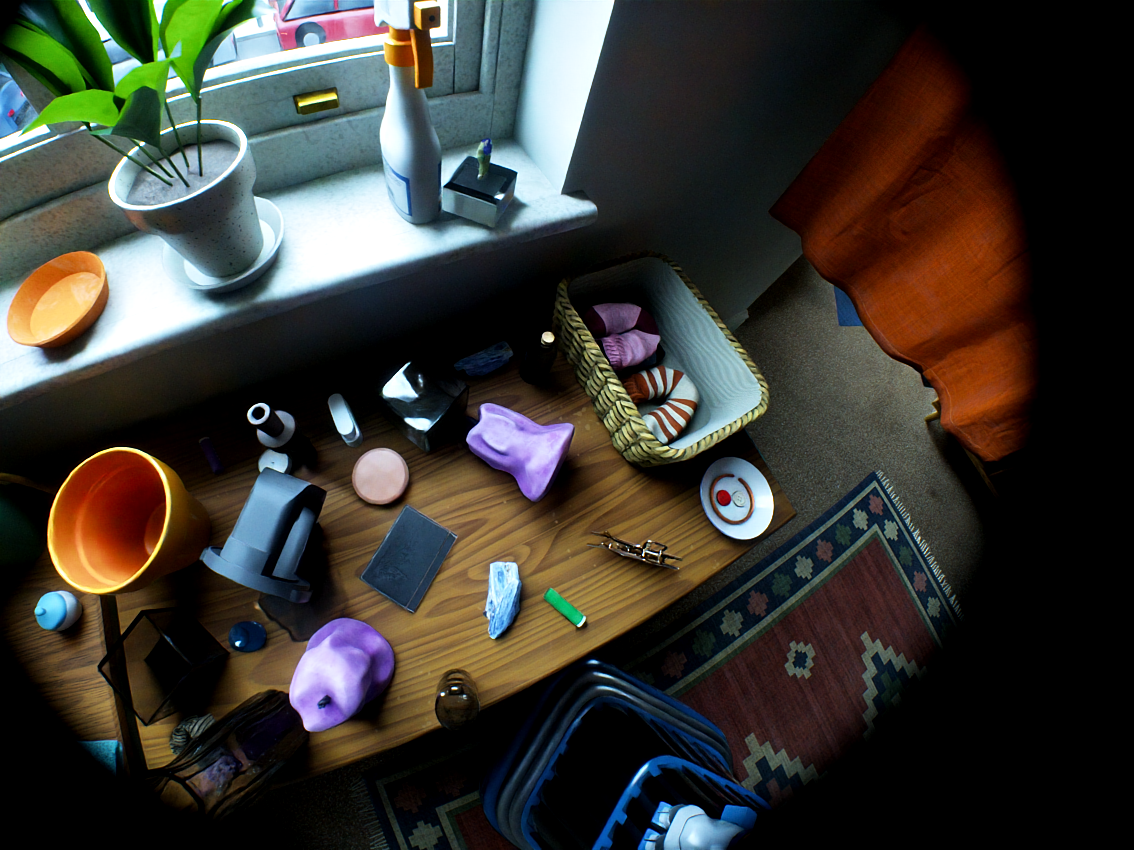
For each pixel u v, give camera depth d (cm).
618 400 46.1
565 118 41.7
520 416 47.6
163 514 43.0
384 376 55.5
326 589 41.8
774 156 59.5
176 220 28.7
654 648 100.0
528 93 46.5
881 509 121.2
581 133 41.0
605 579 44.2
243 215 34.3
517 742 78.0
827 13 36.9
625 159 47.1
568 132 42.2
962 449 134.8
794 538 116.2
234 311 37.4
